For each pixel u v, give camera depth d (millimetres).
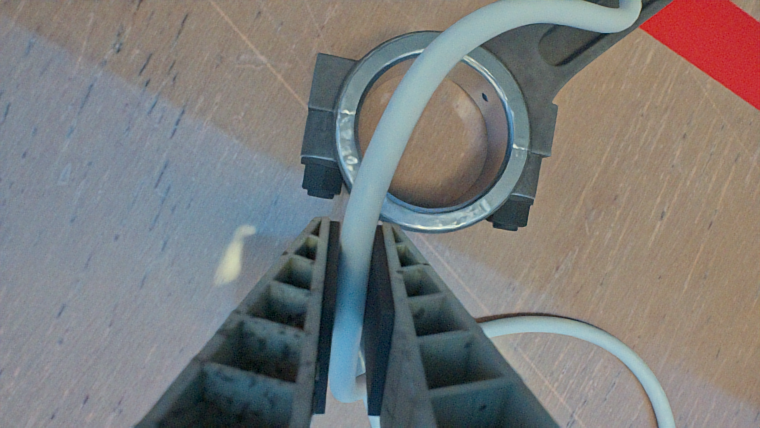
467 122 185
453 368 63
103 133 166
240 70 172
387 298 70
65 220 164
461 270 185
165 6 168
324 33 176
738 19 201
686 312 199
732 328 202
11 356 162
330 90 156
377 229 94
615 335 195
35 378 164
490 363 58
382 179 85
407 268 78
